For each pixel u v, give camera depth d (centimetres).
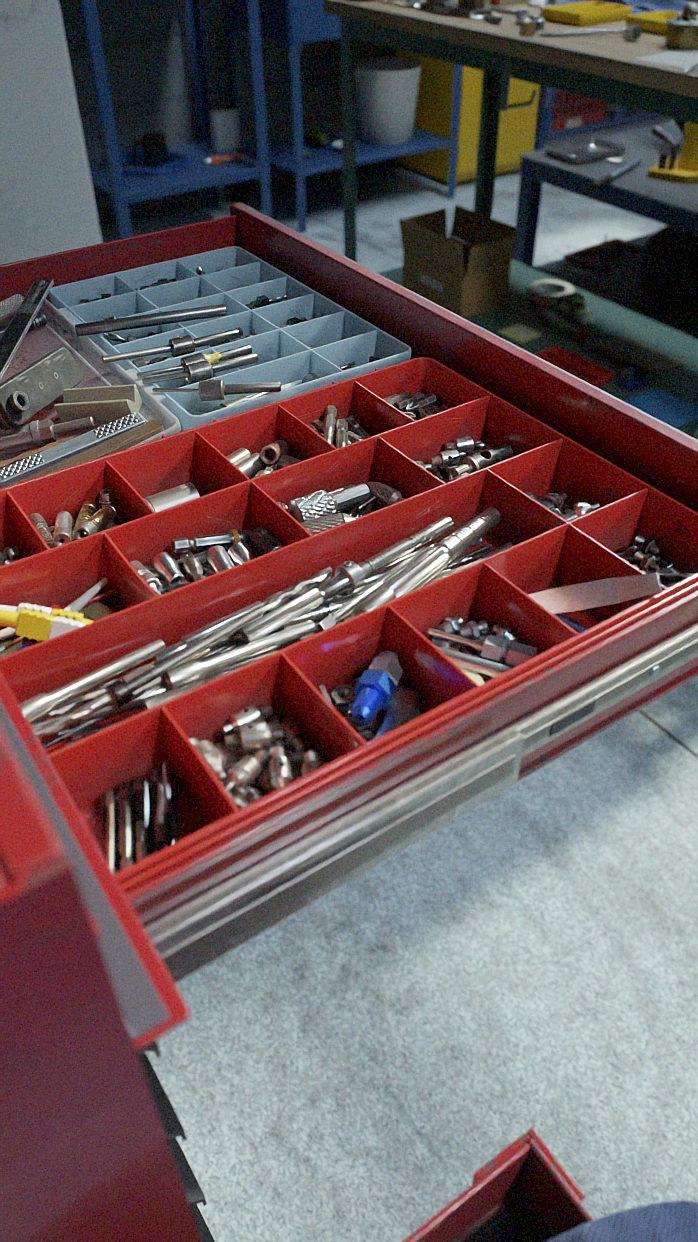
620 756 155.5
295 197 389.8
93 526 50.1
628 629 38.7
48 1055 21.8
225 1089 115.3
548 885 136.9
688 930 131.1
